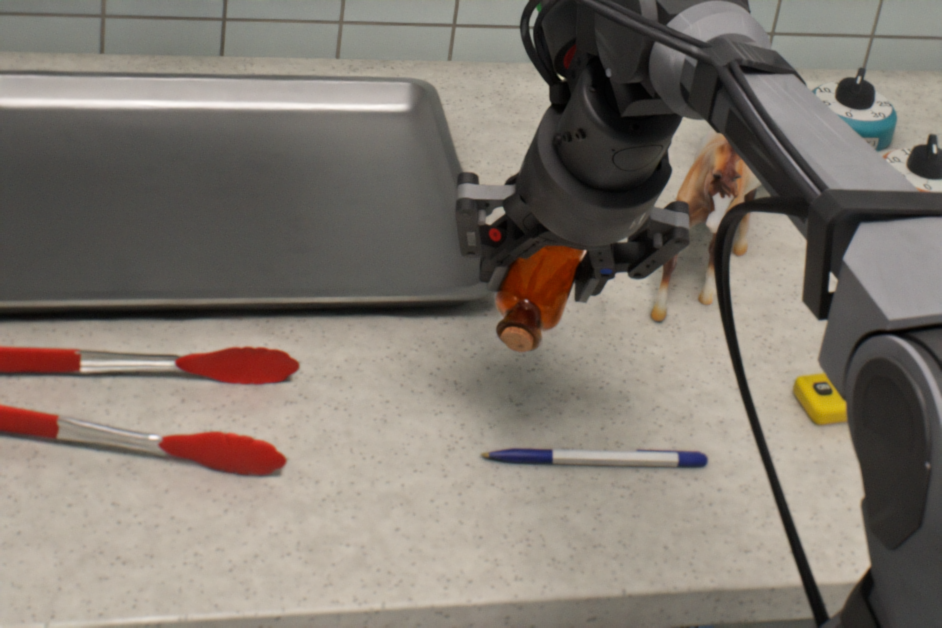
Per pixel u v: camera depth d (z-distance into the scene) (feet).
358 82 4.572
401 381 3.609
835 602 3.285
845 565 3.297
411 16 4.825
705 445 3.558
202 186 4.156
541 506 3.329
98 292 3.609
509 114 4.690
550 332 3.832
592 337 3.837
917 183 4.445
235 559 3.097
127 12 4.640
